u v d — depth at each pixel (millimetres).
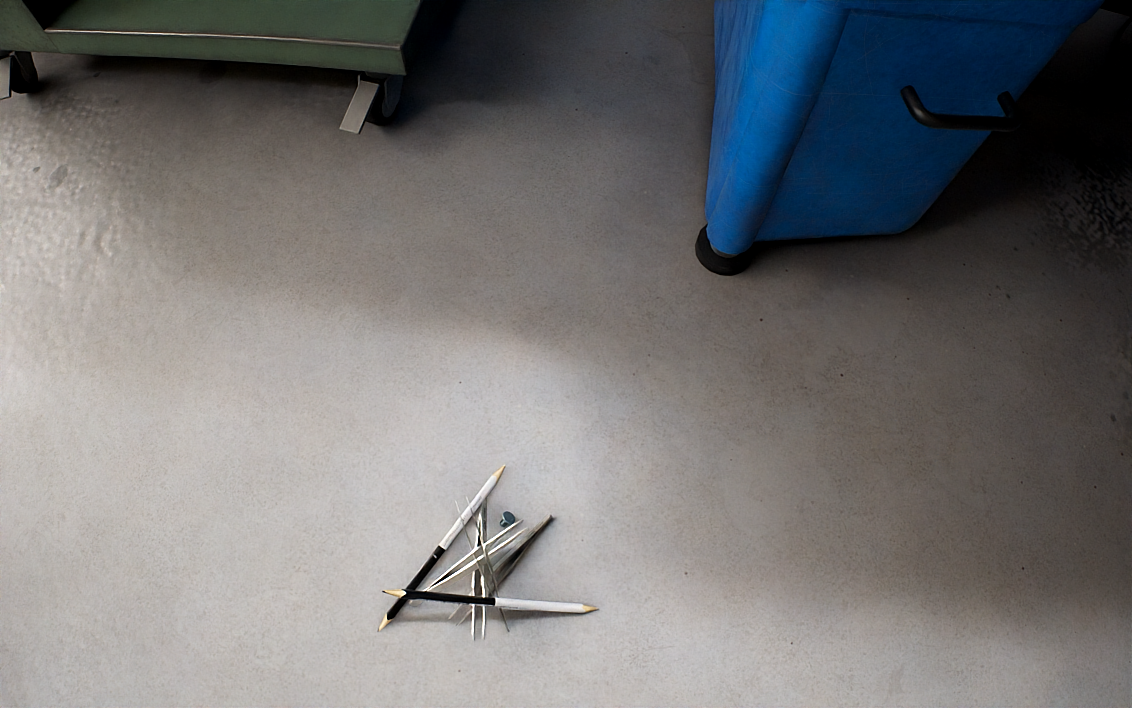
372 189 684
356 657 496
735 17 569
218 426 574
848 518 545
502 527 541
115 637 492
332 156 704
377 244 655
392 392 590
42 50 660
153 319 619
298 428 574
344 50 604
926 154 502
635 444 572
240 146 713
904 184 541
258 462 561
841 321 624
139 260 649
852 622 508
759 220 571
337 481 555
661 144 713
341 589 518
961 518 543
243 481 553
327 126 724
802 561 530
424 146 709
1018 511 544
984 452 568
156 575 516
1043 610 506
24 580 507
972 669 488
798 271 647
